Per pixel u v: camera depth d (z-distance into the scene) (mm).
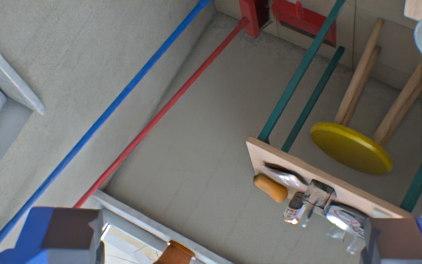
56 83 2381
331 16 2604
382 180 2911
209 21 3268
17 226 2556
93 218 157
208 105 3135
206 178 3022
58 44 2294
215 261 2794
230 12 3237
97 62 2555
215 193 2993
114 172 3071
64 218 156
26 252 146
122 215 3038
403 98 2524
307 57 2562
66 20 2276
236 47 3213
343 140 2501
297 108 3071
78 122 2619
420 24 2531
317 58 3138
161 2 2784
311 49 2570
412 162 2919
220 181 3008
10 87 2198
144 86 2968
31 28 2136
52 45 2268
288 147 2849
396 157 2935
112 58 2636
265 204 2947
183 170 3049
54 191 2682
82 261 149
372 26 2709
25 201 2530
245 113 3097
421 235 154
